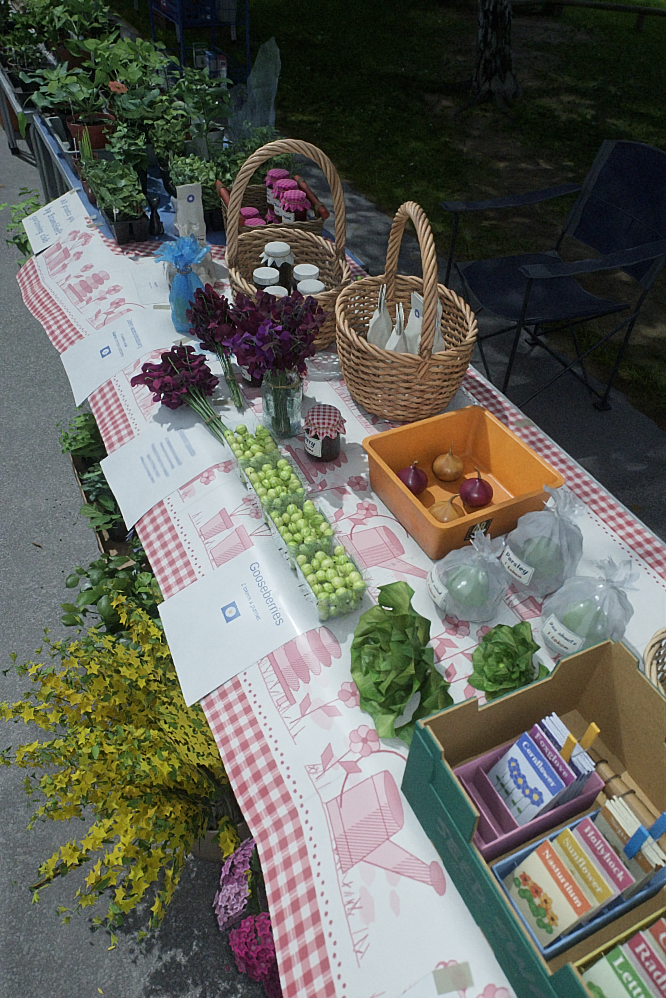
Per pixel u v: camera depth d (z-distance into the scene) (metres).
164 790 1.295
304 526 1.235
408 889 0.889
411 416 1.549
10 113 4.994
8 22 3.923
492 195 4.576
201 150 2.585
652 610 1.215
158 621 1.767
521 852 0.843
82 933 1.443
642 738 0.943
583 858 0.808
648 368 3.120
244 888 1.051
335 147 5.144
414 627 1.064
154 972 1.399
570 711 1.058
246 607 1.208
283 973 0.905
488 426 1.429
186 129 2.528
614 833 0.838
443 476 1.401
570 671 0.956
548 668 1.120
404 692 1.041
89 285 2.037
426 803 0.887
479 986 0.809
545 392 2.949
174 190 2.334
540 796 0.889
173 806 1.255
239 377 1.678
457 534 1.238
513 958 0.773
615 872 0.806
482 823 0.901
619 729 0.982
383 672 1.050
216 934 1.452
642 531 1.356
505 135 5.534
